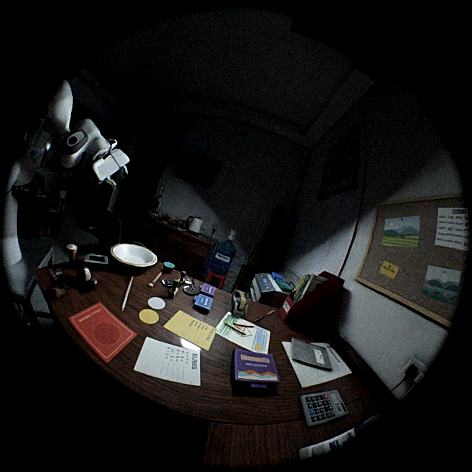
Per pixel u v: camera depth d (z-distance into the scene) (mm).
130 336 208
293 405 139
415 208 220
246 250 1968
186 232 1595
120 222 916
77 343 91
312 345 388
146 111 1737
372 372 152
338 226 790
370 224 506
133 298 337
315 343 417
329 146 1162
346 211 737
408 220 258
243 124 1808
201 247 1525
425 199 161
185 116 1801
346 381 186
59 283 144
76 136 146
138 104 1527
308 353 338
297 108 1246
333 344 416
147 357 183
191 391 149
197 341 302
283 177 1874
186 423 228
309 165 1718
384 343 194
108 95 952
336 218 837
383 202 416
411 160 208
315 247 1009
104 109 1208
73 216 1605
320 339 453
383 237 394
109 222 890
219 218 1943
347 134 768
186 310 419
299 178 1867
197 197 1925
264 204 1914
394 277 281
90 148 223
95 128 203
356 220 614
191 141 1850
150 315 313
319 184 1261
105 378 123
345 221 726
